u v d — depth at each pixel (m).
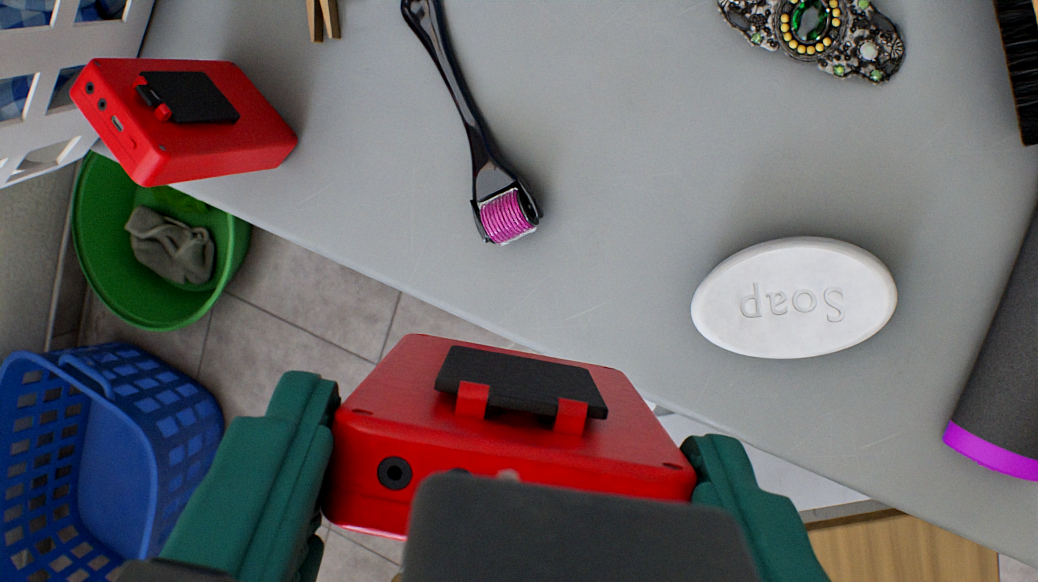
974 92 0.403
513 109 0.471
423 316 1.552
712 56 0.437
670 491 0.164
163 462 1.494
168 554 0.117
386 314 1.572
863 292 0.408
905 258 0.428
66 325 1.743
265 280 1.631
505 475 0.093
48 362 1.490
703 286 0.430
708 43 0.437
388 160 0.497
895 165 0.421
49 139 0.488
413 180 0.495
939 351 0.431
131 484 1.822
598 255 0.473
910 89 0.412
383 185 0.500
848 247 0.412
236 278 1.649
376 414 0.167
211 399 1.695
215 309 1.676
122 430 1.800
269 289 1.632
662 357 0.473
